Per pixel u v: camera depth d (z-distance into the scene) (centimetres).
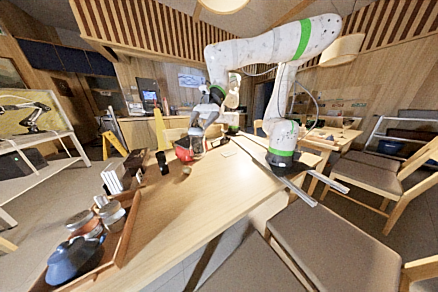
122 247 22.7
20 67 186.2
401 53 175.0
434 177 63.3
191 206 34.8
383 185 79.3
